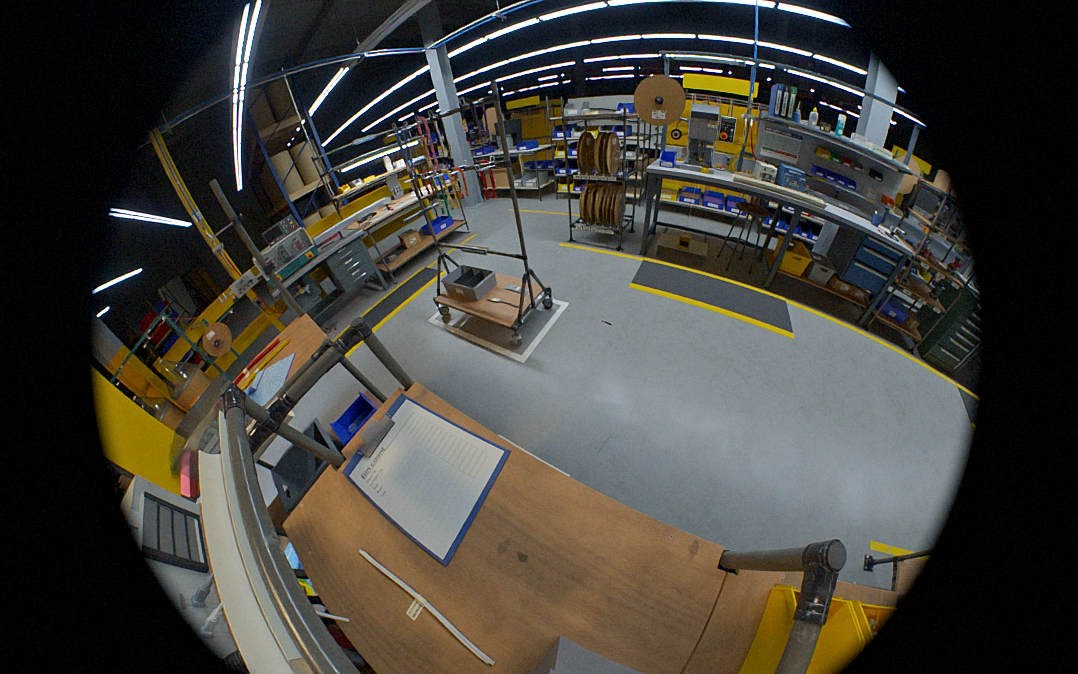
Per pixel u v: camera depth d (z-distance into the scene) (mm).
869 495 658
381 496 396
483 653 218
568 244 2884
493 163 1143
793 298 1804
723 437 1188
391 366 516
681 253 2484
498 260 2845
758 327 1654
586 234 3020
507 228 3500
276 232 1707
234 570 102
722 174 1702
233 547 122
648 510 1034
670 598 242
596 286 2248
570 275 2424
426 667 197
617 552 305
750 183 1458
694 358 1574
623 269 2385
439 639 232
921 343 979
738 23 3820
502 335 1983
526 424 1448
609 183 3798
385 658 199
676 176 1810
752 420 1207
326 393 1825
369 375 1896
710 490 1026
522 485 396
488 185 4711
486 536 345
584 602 262
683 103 1420
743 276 2102
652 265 2362
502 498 385
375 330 2297
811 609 81
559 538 332
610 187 2471
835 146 1032
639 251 2577
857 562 477
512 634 239
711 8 3439
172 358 1224
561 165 3853
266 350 708
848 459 849
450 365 1845
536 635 236
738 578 232
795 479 916
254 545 105
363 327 429
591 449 1293
